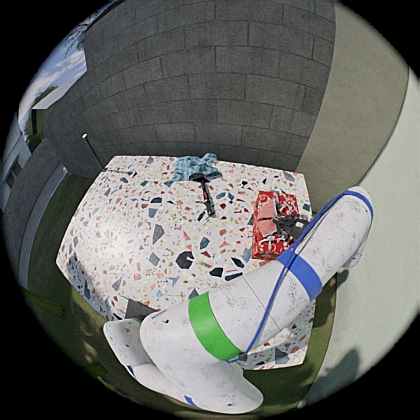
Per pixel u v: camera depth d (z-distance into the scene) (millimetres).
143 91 785
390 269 411
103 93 734
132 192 889
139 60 551
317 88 588
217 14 295
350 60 300
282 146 1039
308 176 1218
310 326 390
